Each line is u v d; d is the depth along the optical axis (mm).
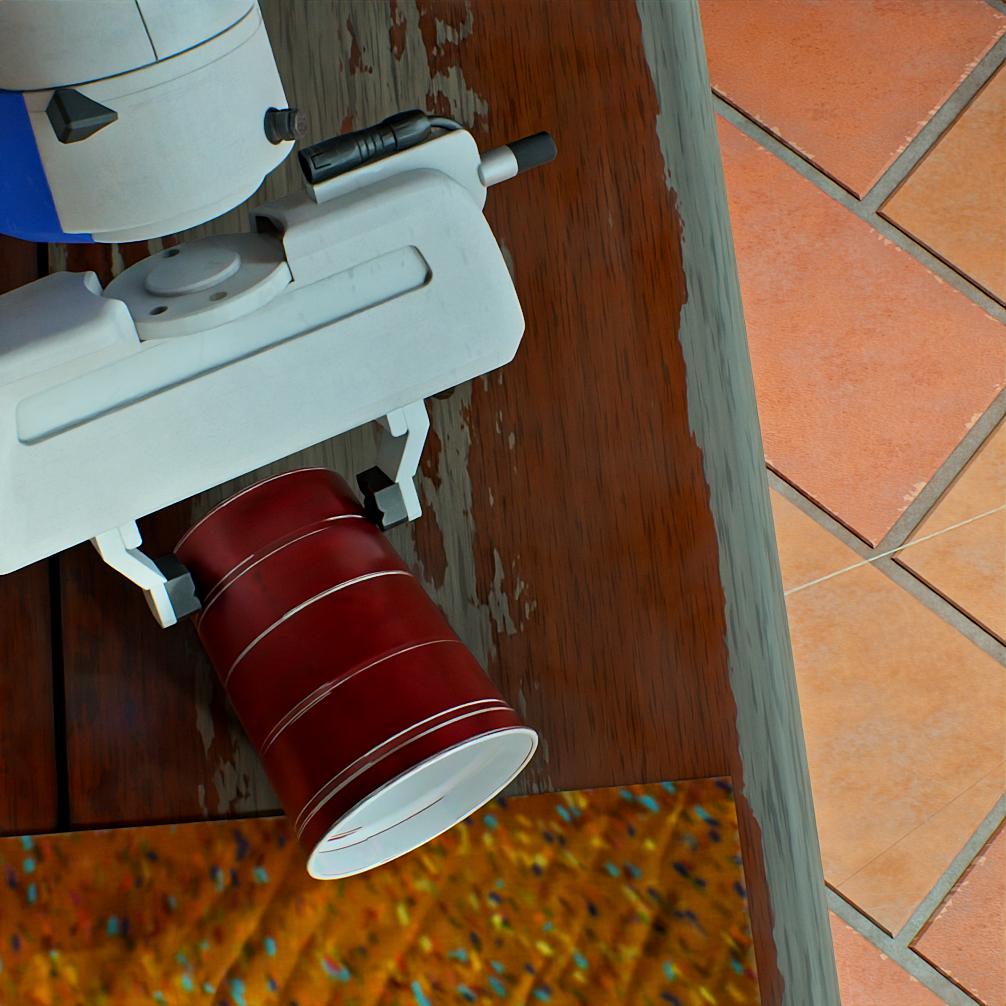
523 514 812
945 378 1690
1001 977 1549
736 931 766
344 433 819
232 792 776
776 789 783
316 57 868
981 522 1654
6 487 677
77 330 659
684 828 777
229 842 769
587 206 852
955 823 1582
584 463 819
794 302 1705
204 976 754
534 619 800
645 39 876
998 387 1689
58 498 686
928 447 1671
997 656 1625
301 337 701
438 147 712
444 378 729
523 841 773
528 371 830
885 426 1676
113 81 619
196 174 638
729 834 777
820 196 1734
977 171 1746
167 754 779
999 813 1589
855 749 1597
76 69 617
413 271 712
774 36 1778
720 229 854
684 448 822
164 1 619
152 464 695
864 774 1591
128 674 788
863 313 1704
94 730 781
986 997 1544
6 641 790
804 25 1782
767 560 813
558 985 758
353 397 717
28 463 677
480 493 814
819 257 1718
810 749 1595
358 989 755
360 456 817
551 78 869
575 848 773
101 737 780
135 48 617
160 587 723
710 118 872
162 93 625
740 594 805
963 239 1727
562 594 803
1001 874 1572
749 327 1697
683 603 804
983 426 1682
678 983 760
